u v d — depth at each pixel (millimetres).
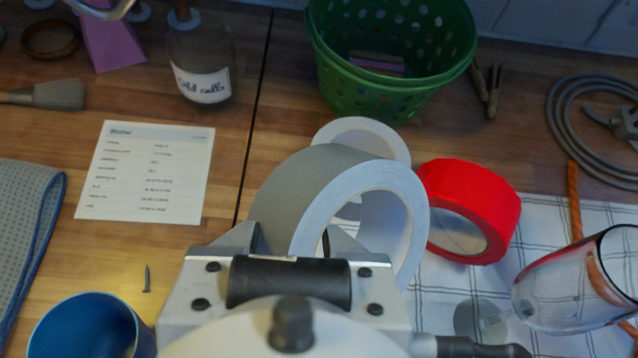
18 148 470
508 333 436
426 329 429
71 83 496
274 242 224
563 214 512
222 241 204
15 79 512
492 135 558
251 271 148
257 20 606
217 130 512
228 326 101
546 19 619
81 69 530
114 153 481
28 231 412
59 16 566
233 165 492
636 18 597
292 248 214
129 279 419
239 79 552
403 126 547
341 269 152
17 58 527
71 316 329
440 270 459
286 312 88
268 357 89
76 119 496
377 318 146
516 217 396
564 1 591
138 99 519
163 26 579
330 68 461
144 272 424
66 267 417
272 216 229
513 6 604
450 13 510
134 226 444
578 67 638
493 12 614
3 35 534
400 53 593
